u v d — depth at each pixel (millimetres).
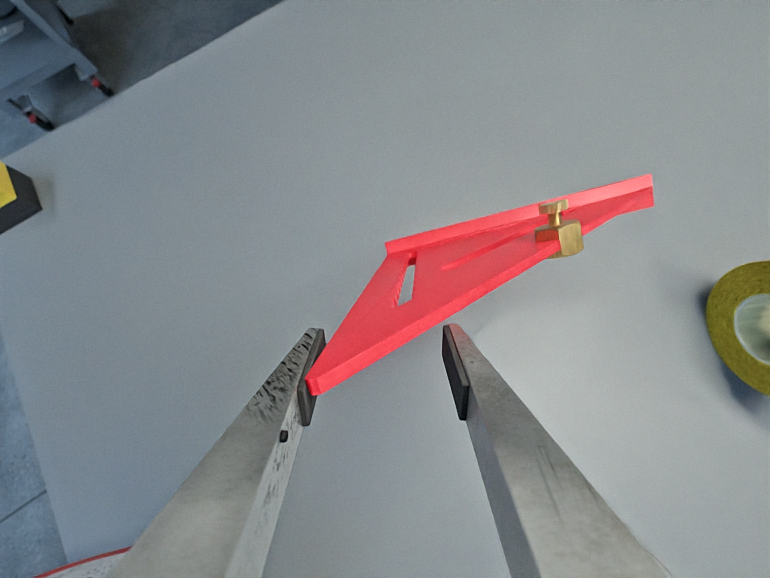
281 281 417
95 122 517
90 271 444
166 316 417
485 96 470
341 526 338
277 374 92
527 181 428
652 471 329
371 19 530
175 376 395
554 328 374
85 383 402
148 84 531
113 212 468
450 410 359
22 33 1476
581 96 457
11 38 1473
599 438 340
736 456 326
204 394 386
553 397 355
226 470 65
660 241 392
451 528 329
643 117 440
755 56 452
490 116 460
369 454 354
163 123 505
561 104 456
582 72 468
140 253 446
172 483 362
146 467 369
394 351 382
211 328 408
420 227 422
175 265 436
